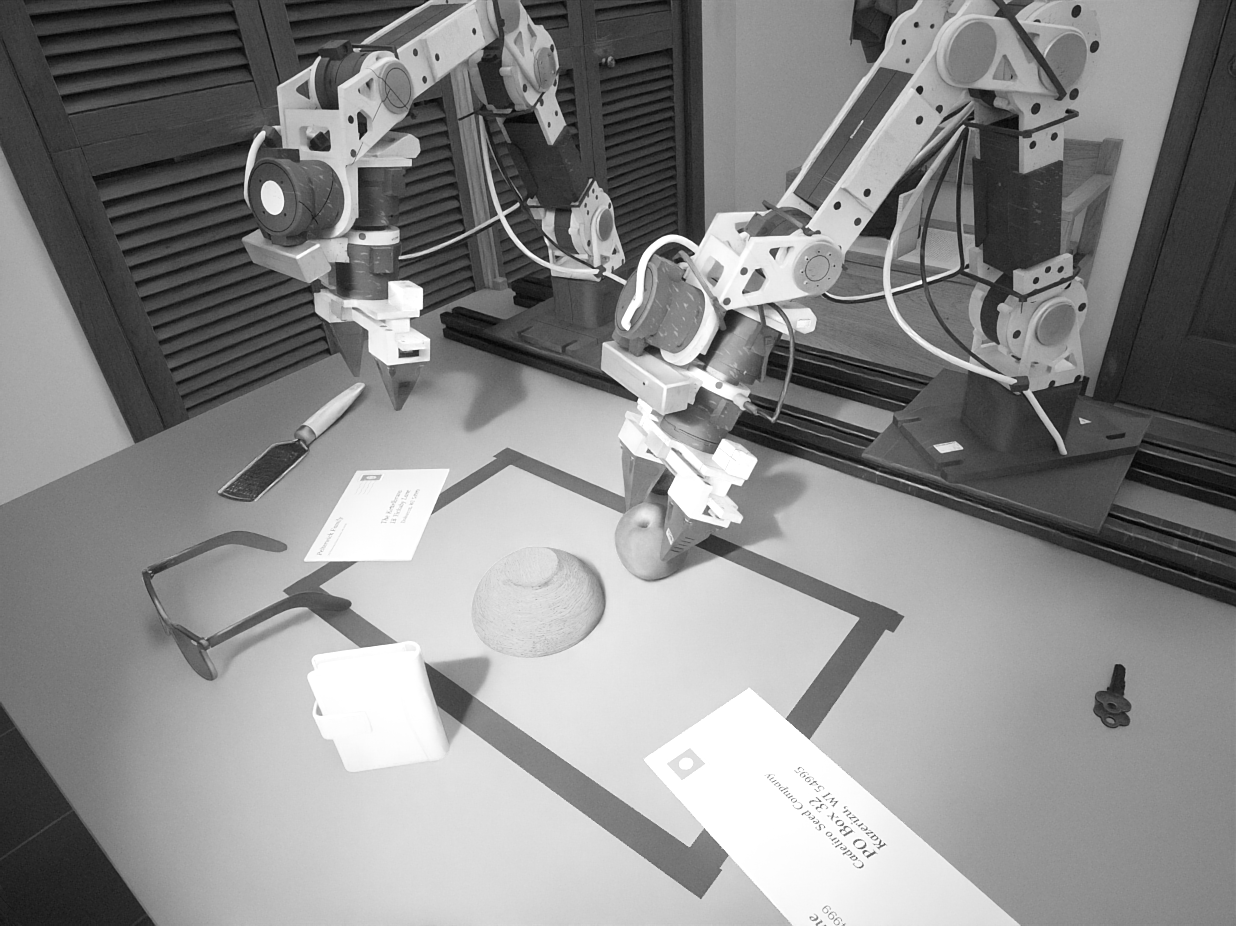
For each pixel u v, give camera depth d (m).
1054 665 0.635
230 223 1.570
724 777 0.566
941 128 2.266
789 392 1.034
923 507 0.817
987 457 0.787
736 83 2.658
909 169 0.690
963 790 0.549
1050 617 0.679
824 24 2.383
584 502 0.859
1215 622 0.661
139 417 1.510
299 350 1.770
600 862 0.521
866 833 0.524
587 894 0.504
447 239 1.988
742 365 0.660
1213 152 1.918
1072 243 2.183
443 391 1.093
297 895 0.512
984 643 0.659
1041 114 0.615
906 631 0.676
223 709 0.646
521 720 0.622
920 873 0.499
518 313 1.188
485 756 0.596
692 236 2.739
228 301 1.618
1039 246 0.674
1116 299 2.214
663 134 2.490
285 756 0.605
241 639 0.713
